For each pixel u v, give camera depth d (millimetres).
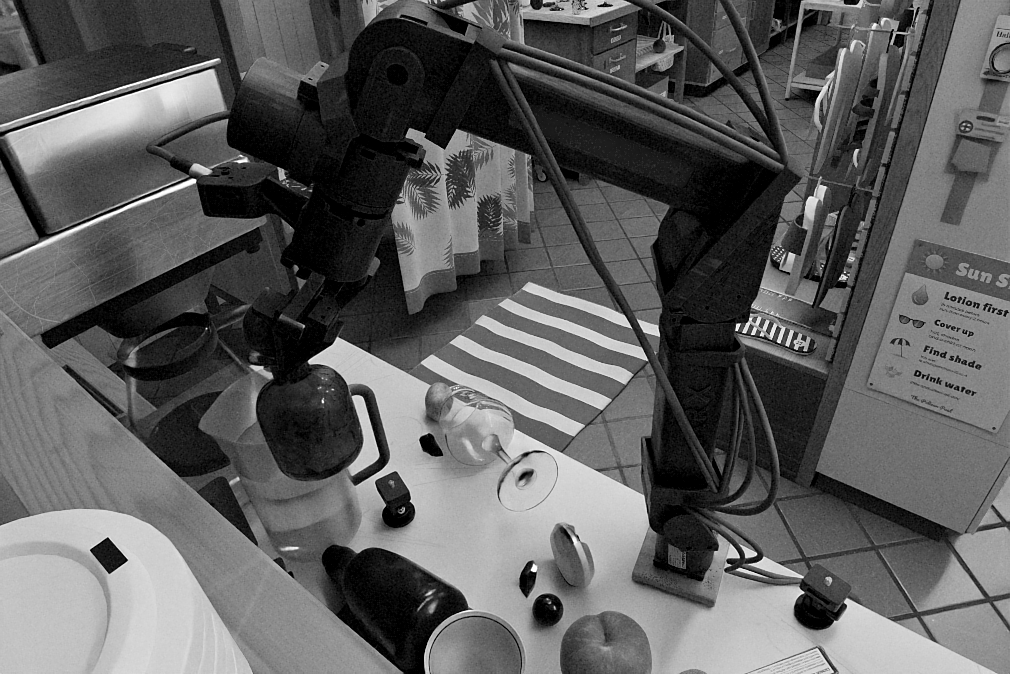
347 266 464
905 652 607
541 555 726
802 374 1722
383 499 745
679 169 415
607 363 2405
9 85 579
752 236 423
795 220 1653
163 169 584
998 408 1428
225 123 616
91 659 136
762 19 5167
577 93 390
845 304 1547
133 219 575
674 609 663
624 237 3186
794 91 4878
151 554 162
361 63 376
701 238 433
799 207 3339
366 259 472
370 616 597
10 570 156
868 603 1599
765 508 504
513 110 378
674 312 477
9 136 480
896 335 1501
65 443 277
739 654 620
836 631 630
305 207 455
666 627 648
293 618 206
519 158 2702
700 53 4676
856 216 1629
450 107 385
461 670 602
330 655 196
